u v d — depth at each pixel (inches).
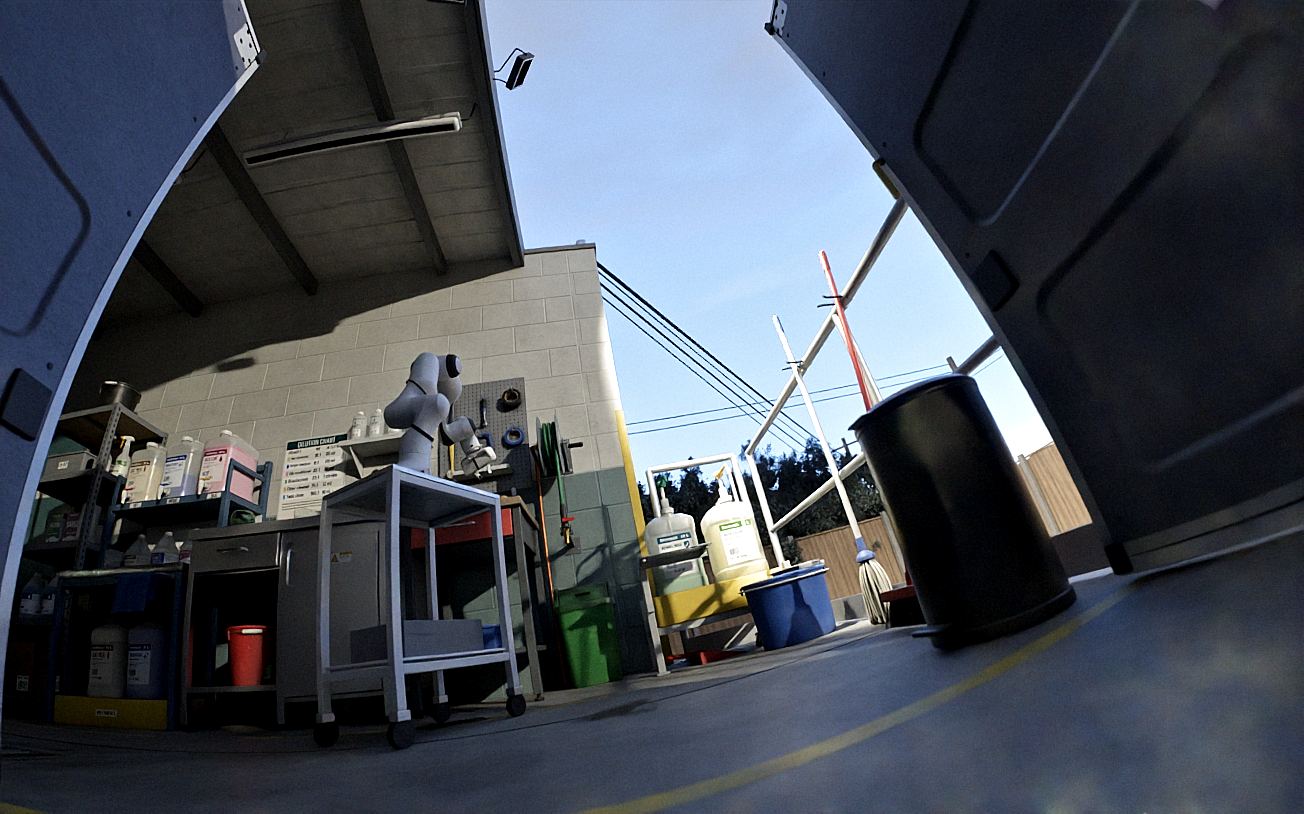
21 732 25.50
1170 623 14.34
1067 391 27.21
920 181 37.52
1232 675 8.28
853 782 13.11
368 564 66.44
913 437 32.75
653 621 73.18
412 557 71.68
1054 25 21.47
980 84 28.66
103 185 21.86
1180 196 17.70
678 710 35.39
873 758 14.64
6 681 41.57
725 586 77.28
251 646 60.95
